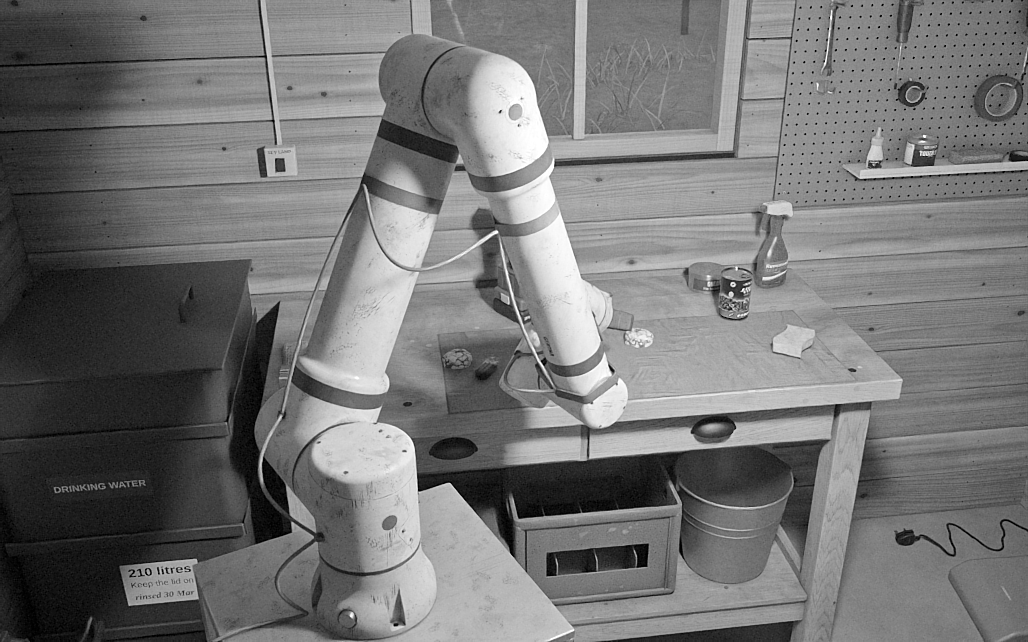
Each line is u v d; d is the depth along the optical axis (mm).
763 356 2187
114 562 2082
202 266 2359
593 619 2356
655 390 2057
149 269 2345
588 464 2564
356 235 1499
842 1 2321
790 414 2162
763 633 2641
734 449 2559
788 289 2513
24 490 1978
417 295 2504
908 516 3088
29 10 2123
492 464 2116
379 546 1441
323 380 1518
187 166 2314
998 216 2662
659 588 2409
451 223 2463
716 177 2503
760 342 2248
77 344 1997
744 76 2405
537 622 1520
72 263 2381
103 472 1983
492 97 1329
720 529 2356
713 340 2259
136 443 1964
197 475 2015
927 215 2632
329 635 1500
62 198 2308
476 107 1333
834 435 2205
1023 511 3104
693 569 2495
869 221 2617
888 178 2540
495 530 2368
